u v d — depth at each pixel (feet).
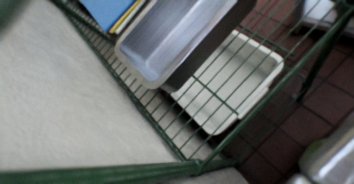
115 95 1.465
